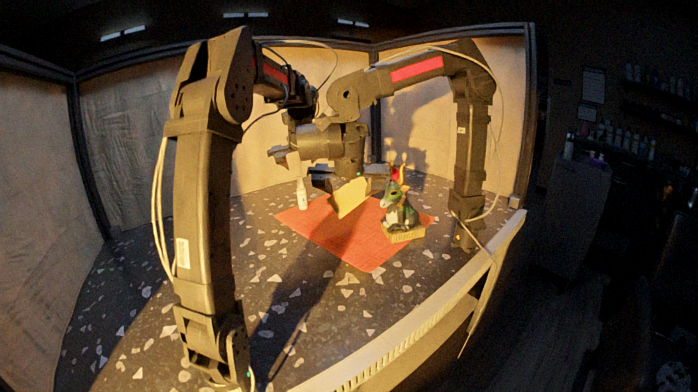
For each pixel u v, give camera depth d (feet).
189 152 0.650
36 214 0.691
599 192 2.735
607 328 1.616
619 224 4.871
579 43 5.037
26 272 0.456
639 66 3.205
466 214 1.518
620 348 1.033
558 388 1.935
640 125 3.987
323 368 0.922
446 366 2.901
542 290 3.898
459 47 1.093
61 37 2.540
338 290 1.416
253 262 1.686
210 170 0.665
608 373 0.979
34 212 0.668
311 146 1.200
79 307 0.925
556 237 3.653
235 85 0.691
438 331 2.790
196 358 0.689
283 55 2.781
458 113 1.376
